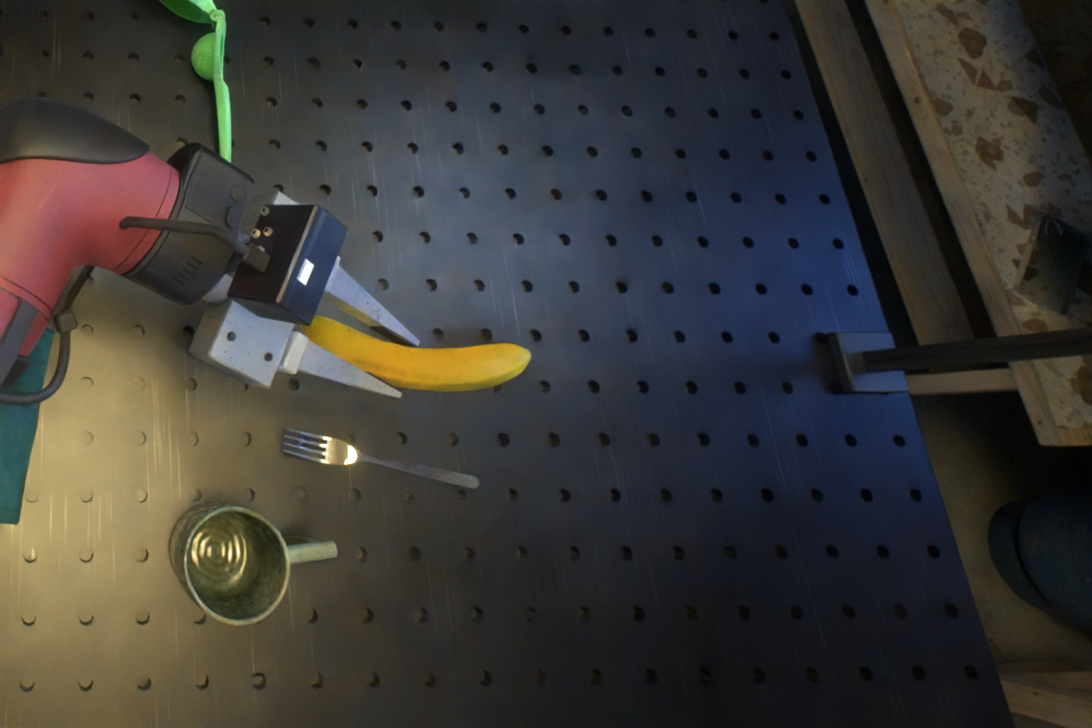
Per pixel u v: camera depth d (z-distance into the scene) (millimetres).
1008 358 657
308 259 447
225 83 847
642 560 715
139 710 656
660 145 850
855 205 1714
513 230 810
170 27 865
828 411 767
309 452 730
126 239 487
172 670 667
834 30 1553
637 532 722
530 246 806
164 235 489
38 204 460
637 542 720
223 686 665
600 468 739
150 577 689
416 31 880
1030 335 643
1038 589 1414
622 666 686
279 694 665
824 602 712
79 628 673
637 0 909
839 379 778
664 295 796
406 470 720
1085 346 608
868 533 733
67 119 483
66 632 672
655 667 687
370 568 701
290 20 876
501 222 812
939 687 694
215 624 680
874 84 1479
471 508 721
